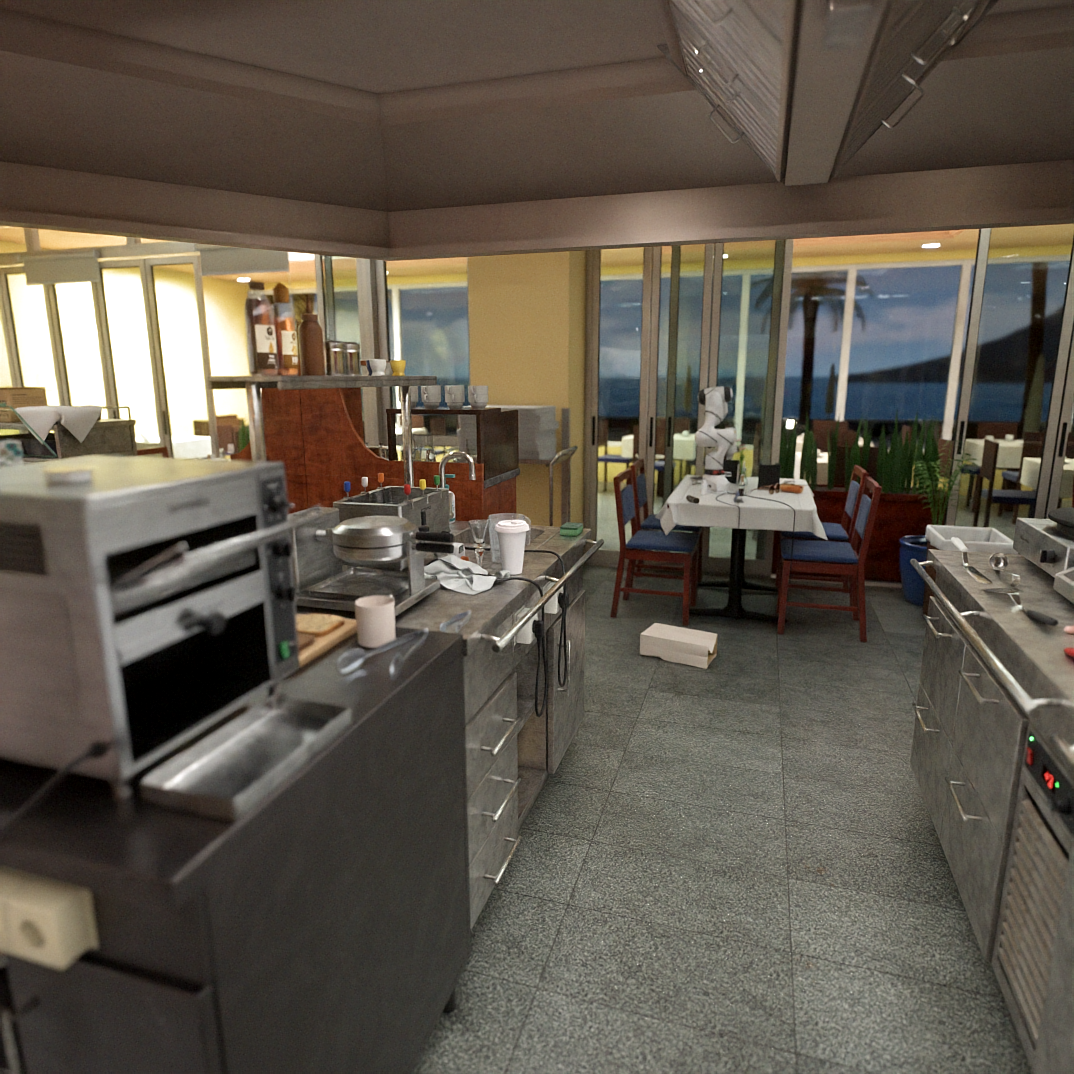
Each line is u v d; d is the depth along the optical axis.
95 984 0.907
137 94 2.010
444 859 1.549
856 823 2.421
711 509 4.073
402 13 1.817
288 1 1.757
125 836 0.882
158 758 1.062
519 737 2.495
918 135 2.080
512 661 2.020
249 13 1.814
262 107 2.165
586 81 2.146
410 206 2.658
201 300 6.307
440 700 1.478
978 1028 1.660
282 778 0.994
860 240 7.998
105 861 0.836
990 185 2.140
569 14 1.825
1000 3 1.777
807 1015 1.695
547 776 2.696
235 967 0.913
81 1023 0.932
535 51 2.032
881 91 1.515
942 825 2.115
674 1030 1.657
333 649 1.485
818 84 1.288
